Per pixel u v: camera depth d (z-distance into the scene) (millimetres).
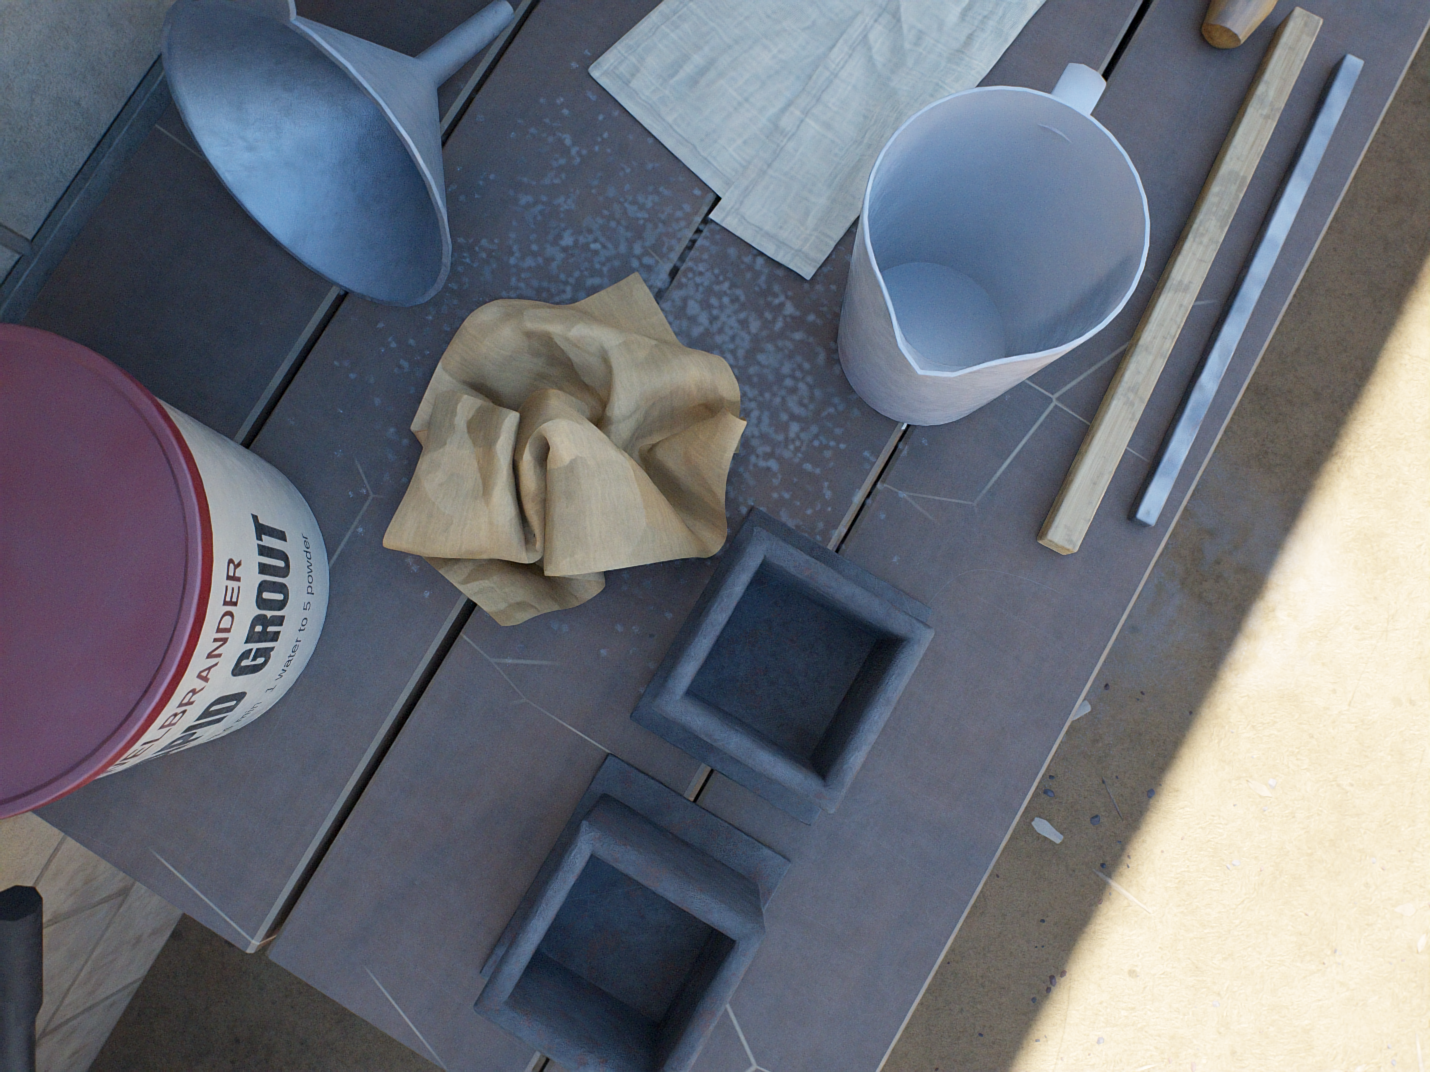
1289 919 1296
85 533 347
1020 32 527
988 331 502
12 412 352
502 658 490
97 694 340
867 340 416
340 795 482
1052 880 1304
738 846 471
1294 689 1331
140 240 516
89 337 510
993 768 481
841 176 512
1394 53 524
